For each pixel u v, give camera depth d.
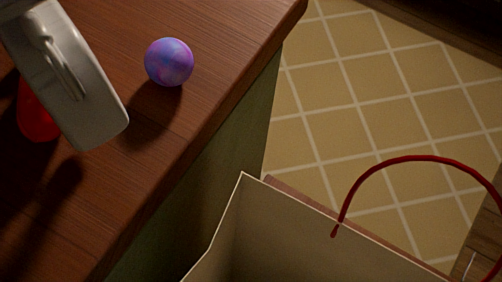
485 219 1.463
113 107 0.357
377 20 1.721
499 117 1.594
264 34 0.513
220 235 0.478
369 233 0.782
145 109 0.473
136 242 0.467
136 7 0.518
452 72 1.652
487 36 1.719
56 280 0.409
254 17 0.521
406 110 1.588
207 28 0.513
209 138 0.499
